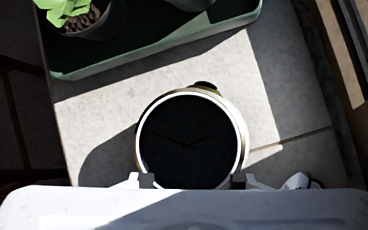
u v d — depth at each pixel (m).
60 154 1.437
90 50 0.442
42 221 0.214
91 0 0.351
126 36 0.436
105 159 0.433
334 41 0.359
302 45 0.405
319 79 0.420
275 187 0.399
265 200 0.235
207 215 0.190
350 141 0.409
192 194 0.242
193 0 0.366
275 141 0.402
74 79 0.432
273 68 0.408
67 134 0.444
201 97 0.361
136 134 0.375
